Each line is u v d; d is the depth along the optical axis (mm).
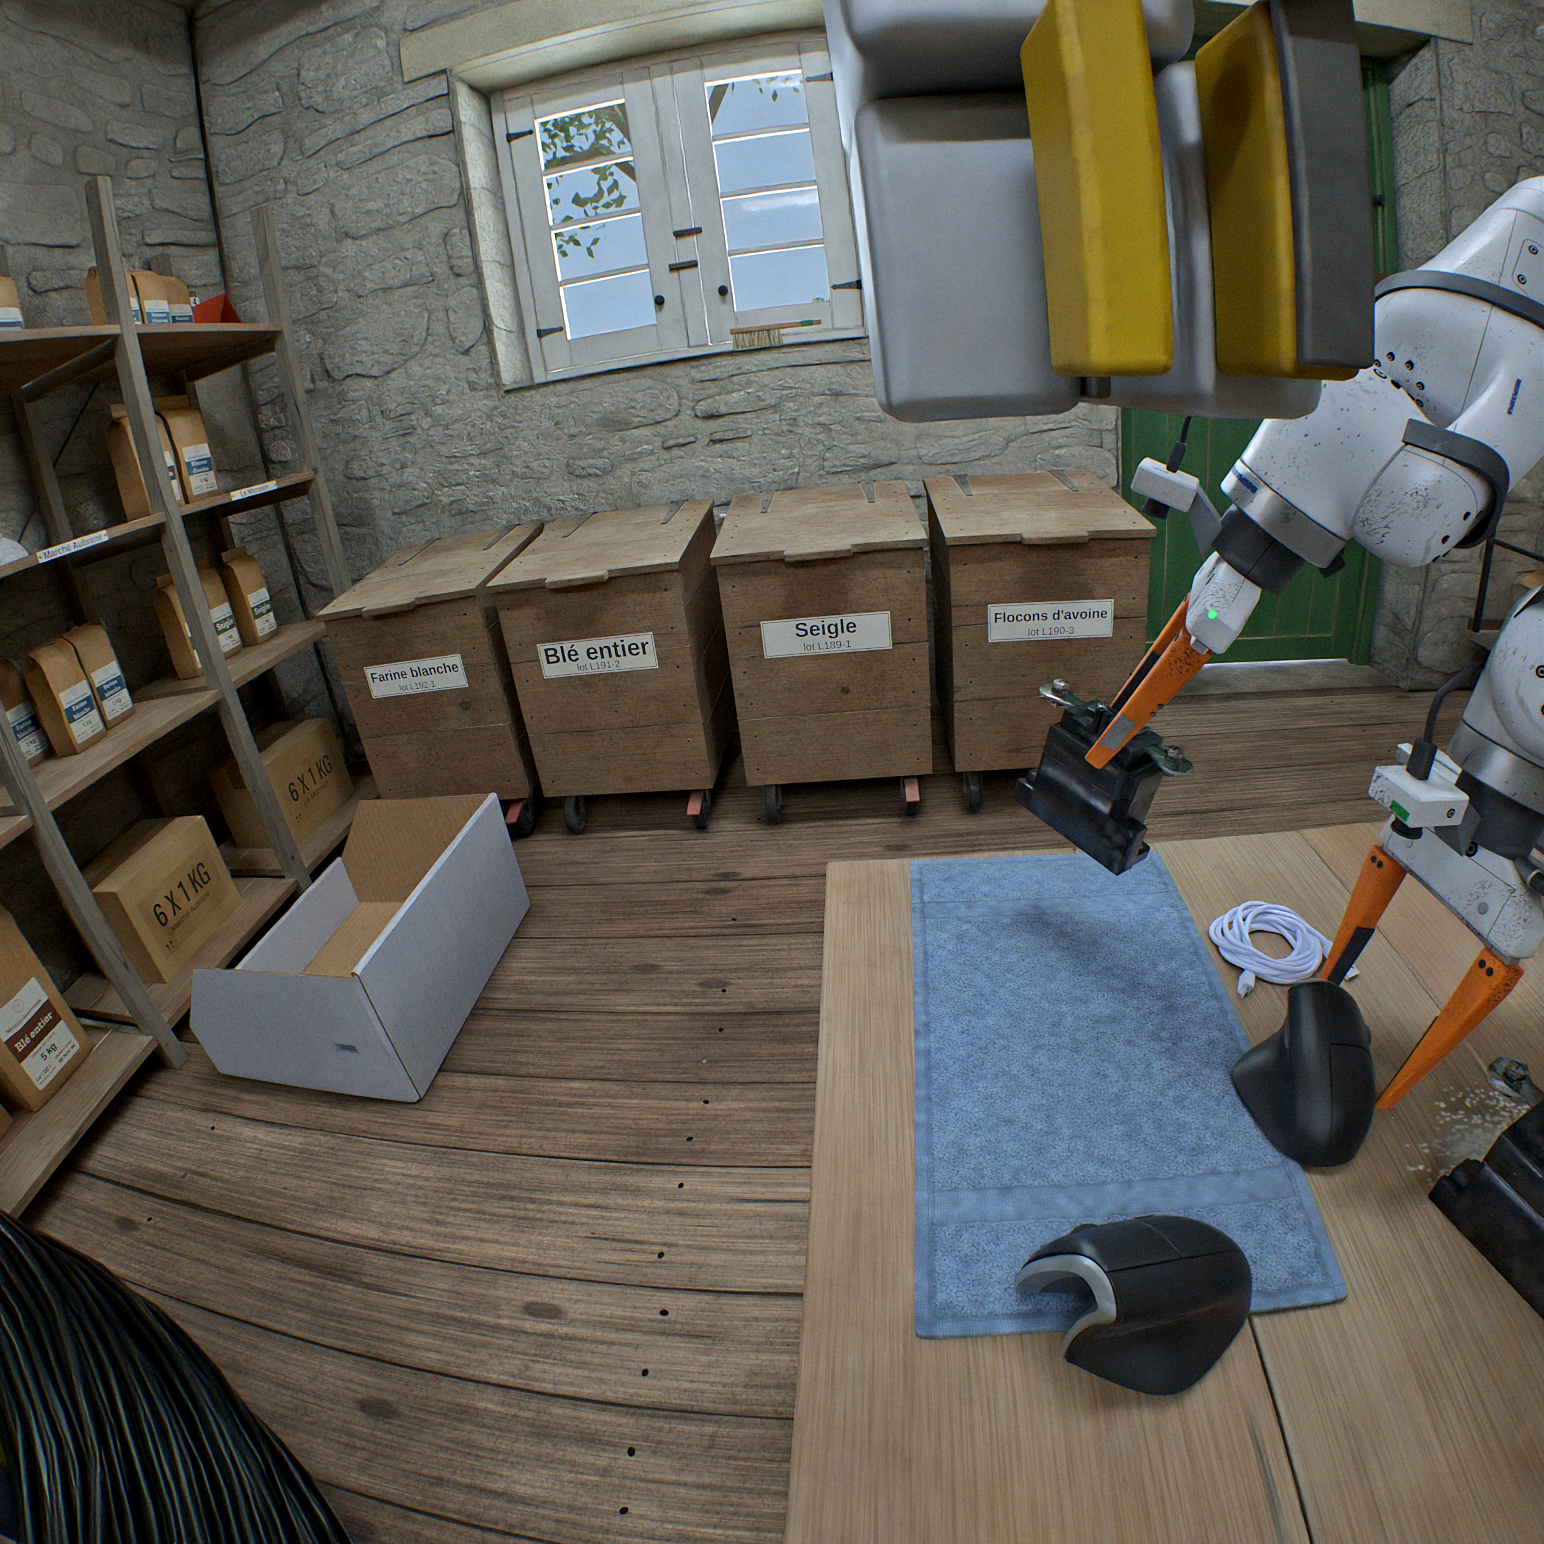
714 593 2077
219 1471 443
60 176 1313
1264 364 149
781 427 2107
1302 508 346
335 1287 939
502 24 1608
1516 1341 227
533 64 1775
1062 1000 503
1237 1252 293
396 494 2292
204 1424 484
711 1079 1273
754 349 2018
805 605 1696
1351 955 401
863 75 170
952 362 211
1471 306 279
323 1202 1079
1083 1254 290
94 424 1574
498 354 2098
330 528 2010
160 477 1389
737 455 2161
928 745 1817
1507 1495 174
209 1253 978
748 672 1779
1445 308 288
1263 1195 342
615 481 2227
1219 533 399
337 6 1575
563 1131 1198
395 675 1875
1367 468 310
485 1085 1303
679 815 2098
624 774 1936
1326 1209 327
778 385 2053
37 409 1352
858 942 598
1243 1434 242
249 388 2208
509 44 1638
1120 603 1605
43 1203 1035
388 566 2068
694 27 1698
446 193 1858
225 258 2003
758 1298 908
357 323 2051
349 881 1842
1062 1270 290
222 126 1750
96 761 1280
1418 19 1251
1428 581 2030
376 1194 1095
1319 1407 240
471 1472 707
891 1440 277
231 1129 1220
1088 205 132
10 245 1226
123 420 1492
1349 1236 309
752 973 1504
